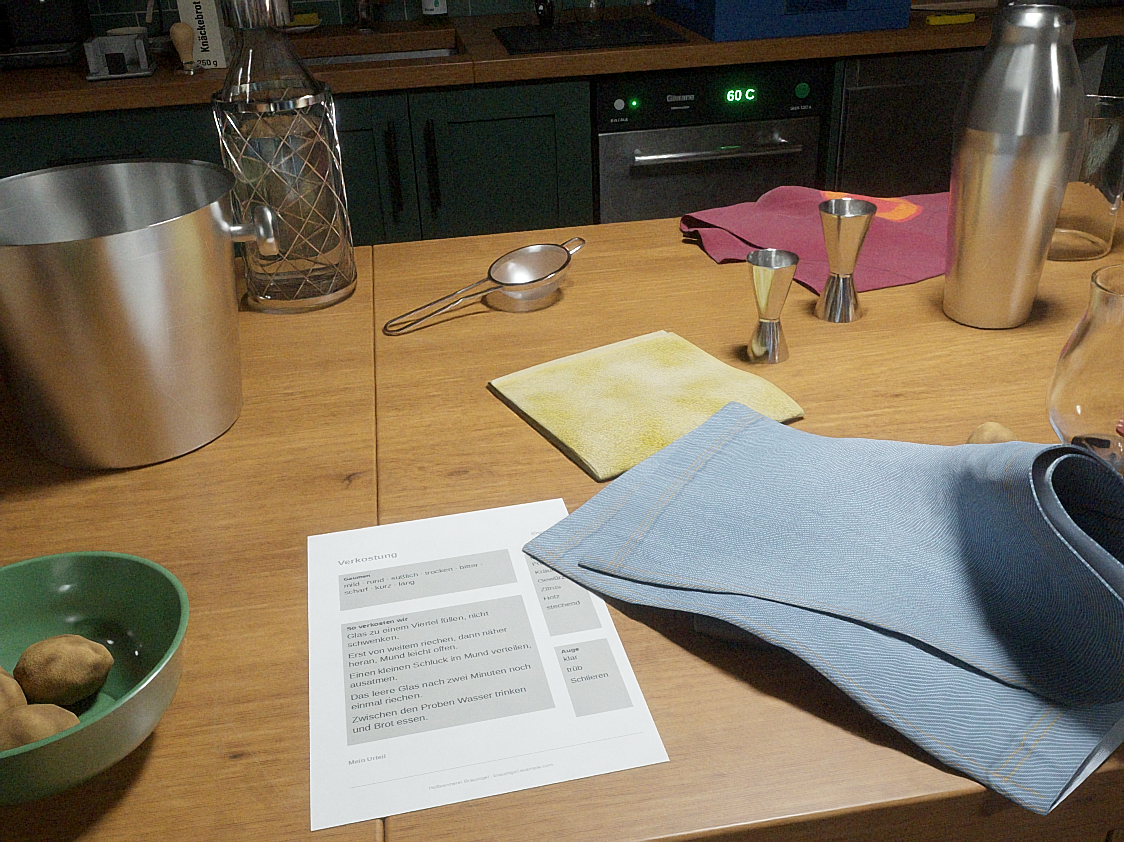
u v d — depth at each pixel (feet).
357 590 1.811
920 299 2.837
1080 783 1.385
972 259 2.578
